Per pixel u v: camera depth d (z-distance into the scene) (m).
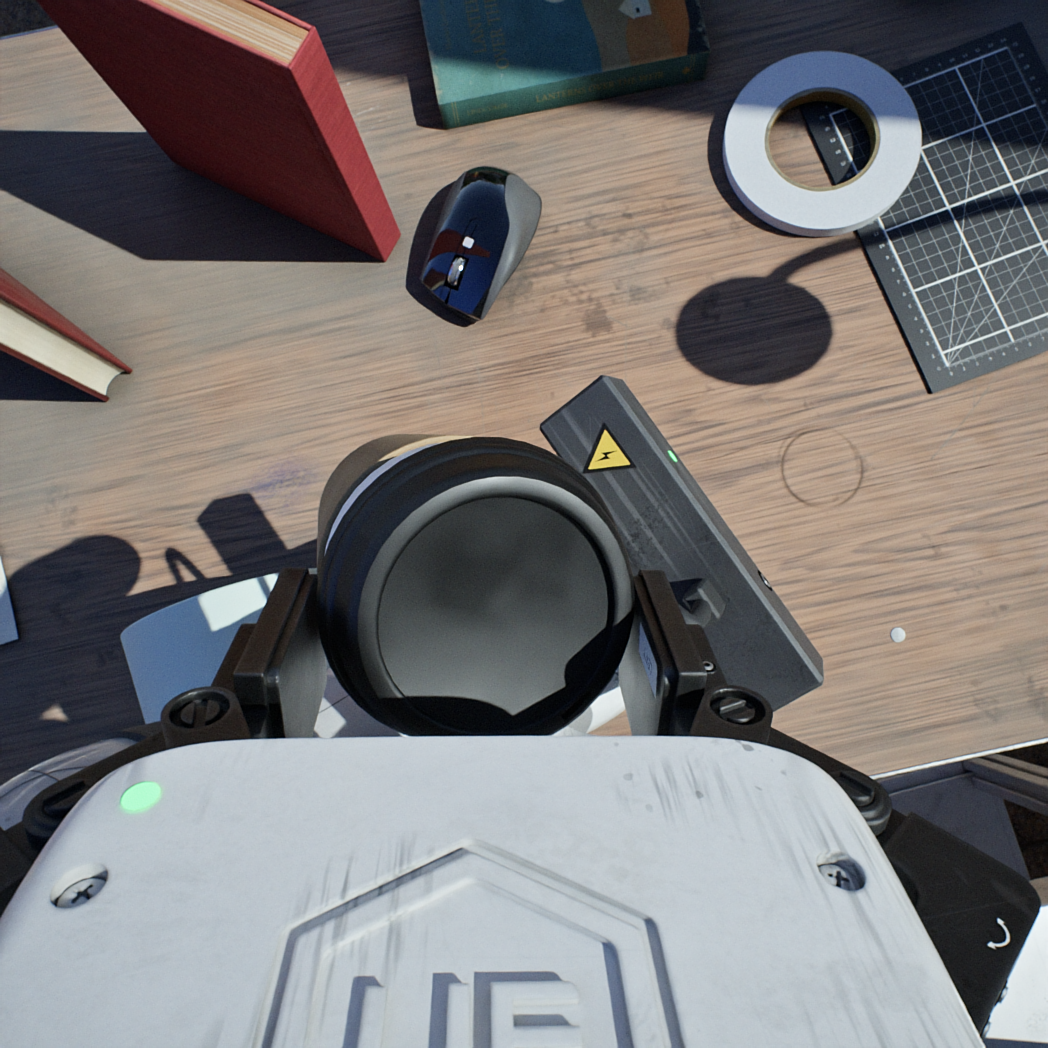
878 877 0.087
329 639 0.151
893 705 0.531
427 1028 0.070
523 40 0.585
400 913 0.079
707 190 0.587
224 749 0.100
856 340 0.566
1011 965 0.100
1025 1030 0.625
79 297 0.601
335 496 0.181
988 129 0.580
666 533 0.261
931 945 0.082
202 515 0.572
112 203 0.610
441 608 0.150
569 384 0.572
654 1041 0.069
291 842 0.087
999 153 0.577
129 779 0.095
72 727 0.556
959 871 0.113
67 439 0.585
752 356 0.568
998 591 0.537
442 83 0.583
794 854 0.089
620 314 0.577
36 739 0.556
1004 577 0.538
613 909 0.081
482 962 0.076
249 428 0.580
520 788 0.095
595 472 0.267
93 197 0.611
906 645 0.535
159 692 0.433
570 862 0.085
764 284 0.575
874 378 0.562
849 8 0.602
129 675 0.559
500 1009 0.070
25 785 0.190
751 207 0.578
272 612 0.150
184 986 0.072
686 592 0.248
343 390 0.580
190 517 0.573
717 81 0.599
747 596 0.254
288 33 0.391
